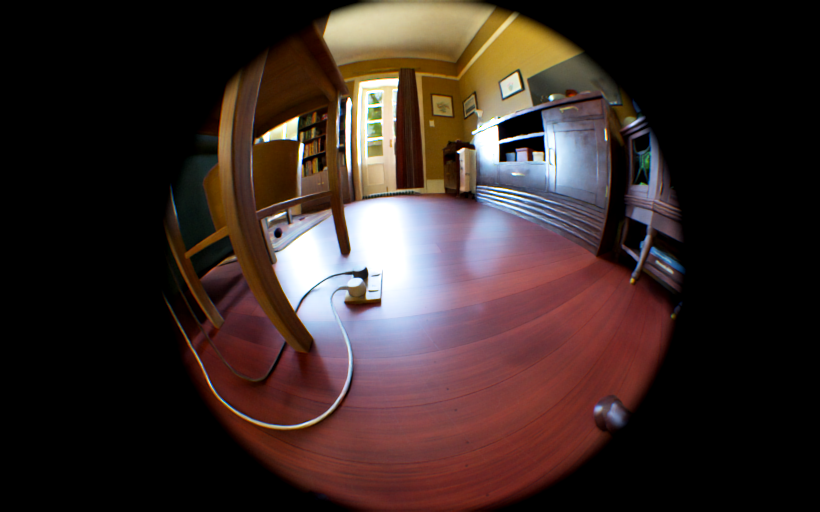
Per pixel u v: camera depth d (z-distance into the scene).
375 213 1.105
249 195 0.086
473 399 0.125
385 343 0.209
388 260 0.443
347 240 0.483
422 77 1.468
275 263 0.453
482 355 0.181
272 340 0.170
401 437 0.085
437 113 1.903
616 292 0.198
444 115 1.934
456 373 0.162
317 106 0.249
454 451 0.067
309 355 0.169
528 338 0.189
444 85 1.600
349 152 1.896
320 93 0.216
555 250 0.466
